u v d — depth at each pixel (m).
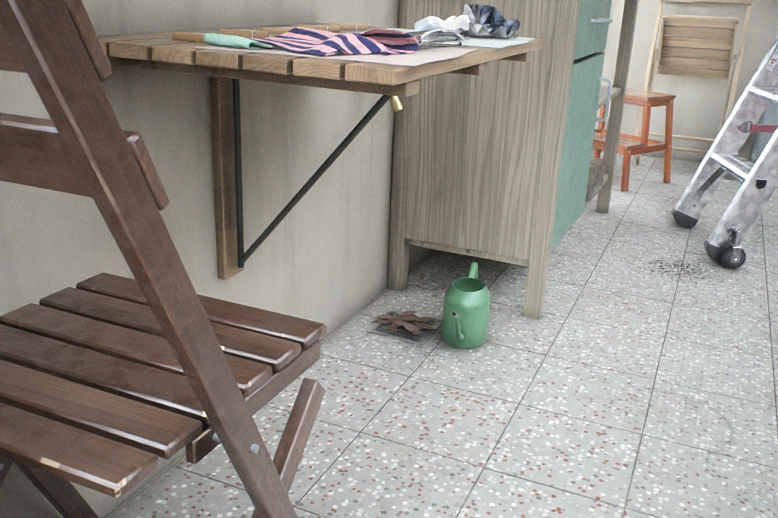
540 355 1.811
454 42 1.190
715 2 3.636
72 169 0.518
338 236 1.823
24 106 0.941
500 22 1.328
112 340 0.814
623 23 2.752
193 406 0.696
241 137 1.381
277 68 0.855
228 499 1.267
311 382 0.830
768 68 2.630
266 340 0.829
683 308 2.118
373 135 1.907
